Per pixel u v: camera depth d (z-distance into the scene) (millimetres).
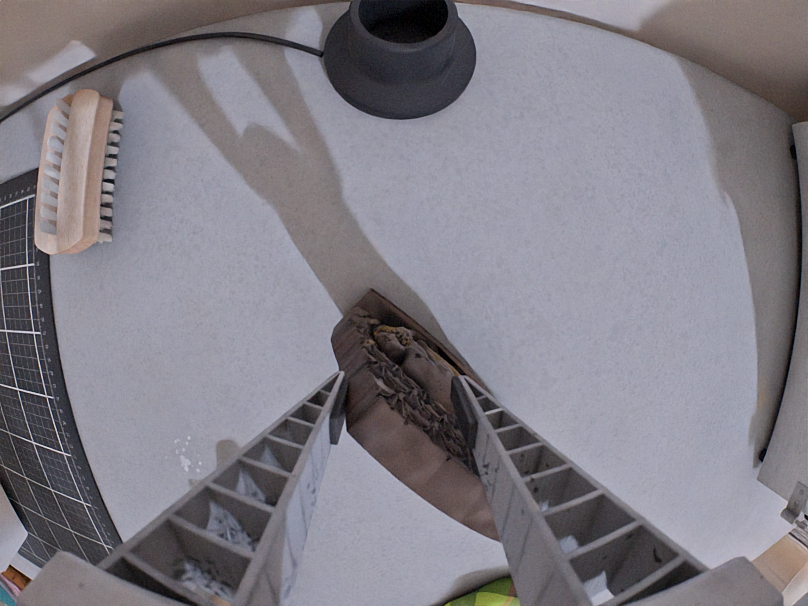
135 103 154
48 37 112
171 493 192
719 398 208
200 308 176
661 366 198
